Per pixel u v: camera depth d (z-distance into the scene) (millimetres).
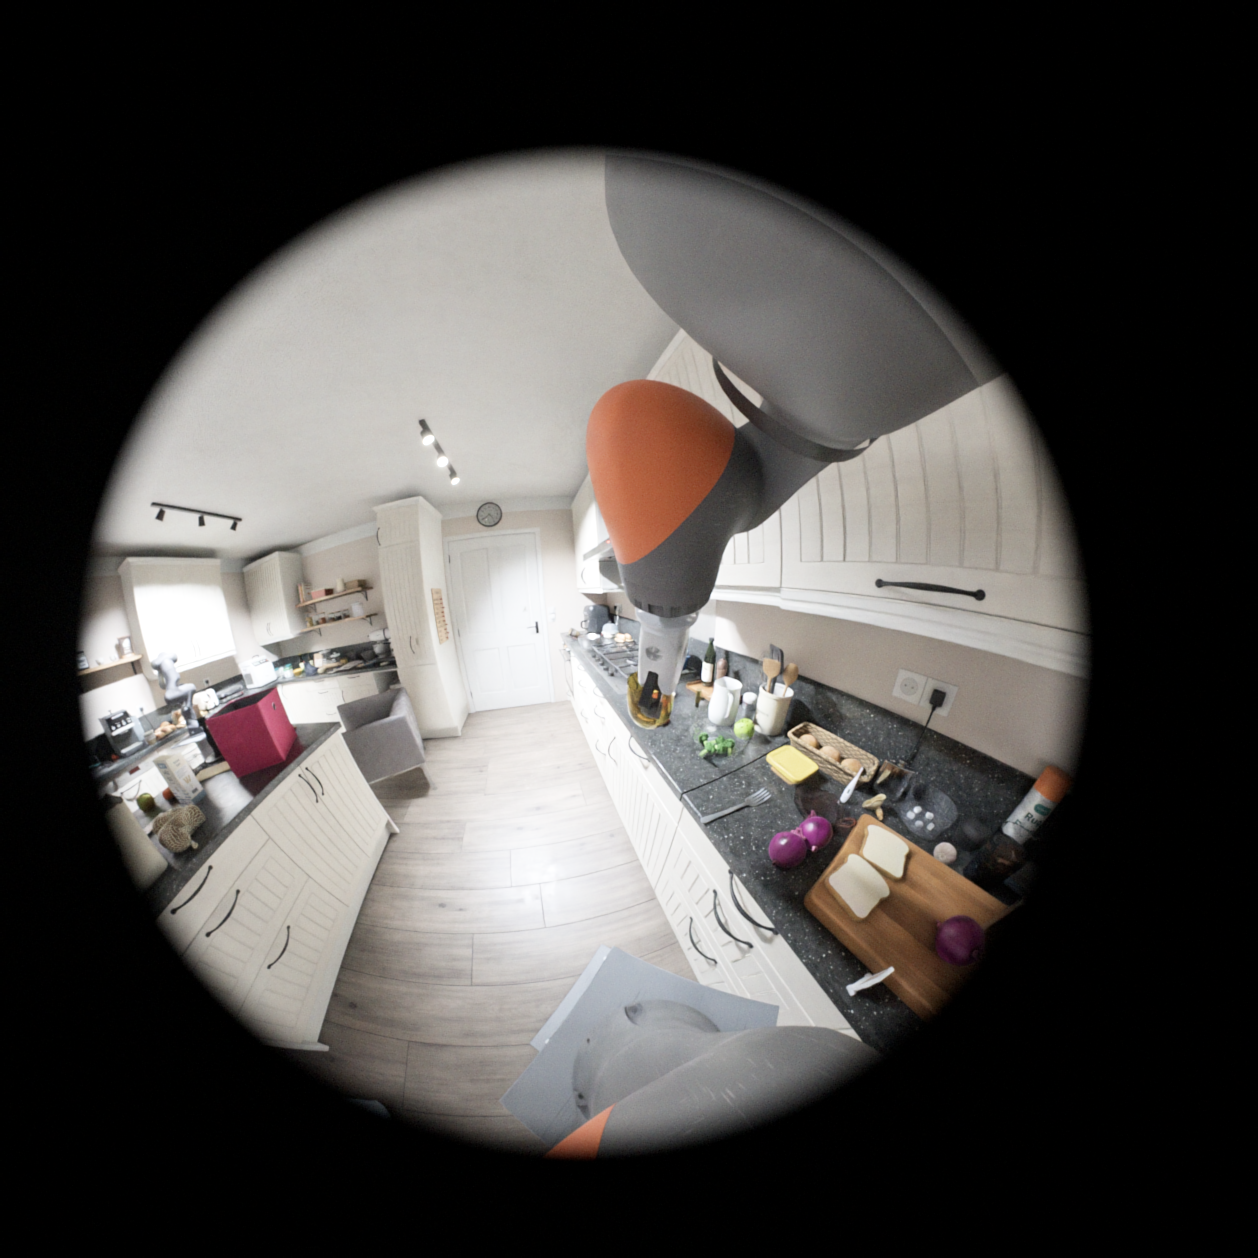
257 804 294
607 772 1361
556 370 660
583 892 853
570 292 279
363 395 471
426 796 1433
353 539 1873
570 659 2310
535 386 753
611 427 108
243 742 362
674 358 458
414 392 589
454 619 2447
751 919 226
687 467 112
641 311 348
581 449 1425
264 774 394
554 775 1741
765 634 826
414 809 1292
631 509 145
